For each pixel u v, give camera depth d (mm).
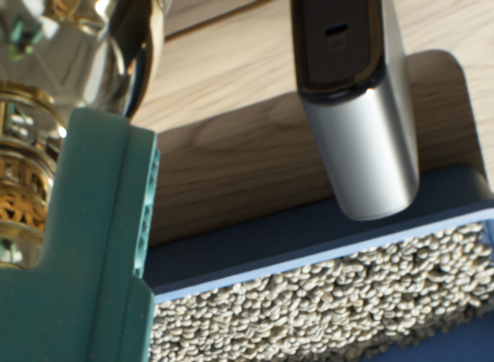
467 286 534
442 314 563
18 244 308
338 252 462
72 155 119
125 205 116
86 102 337
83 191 115
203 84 429
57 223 114
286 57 418
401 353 582
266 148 462
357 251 461
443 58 421
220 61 419
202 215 501
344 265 511
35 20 318
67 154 119
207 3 394
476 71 427
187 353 579
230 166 472
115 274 111
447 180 465
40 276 108
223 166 472
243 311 542
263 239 487
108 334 107
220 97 435
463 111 447
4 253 307
